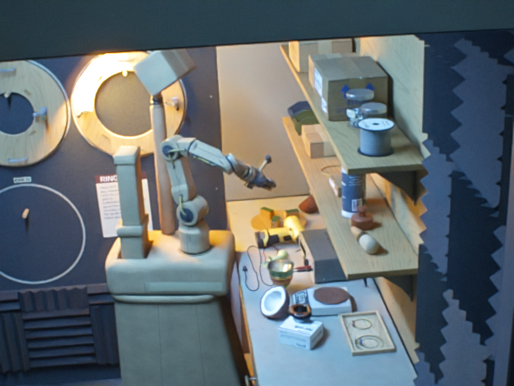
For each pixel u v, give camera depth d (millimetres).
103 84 3587
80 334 3969
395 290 2815
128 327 3227
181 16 1083
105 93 3602
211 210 3840
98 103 3615
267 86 3655
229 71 3616
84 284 3917
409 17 1110
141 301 3164
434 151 2154
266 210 3591
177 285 3146
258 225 3552
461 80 1948
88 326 3981
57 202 3760
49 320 3948
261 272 3220
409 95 2458
